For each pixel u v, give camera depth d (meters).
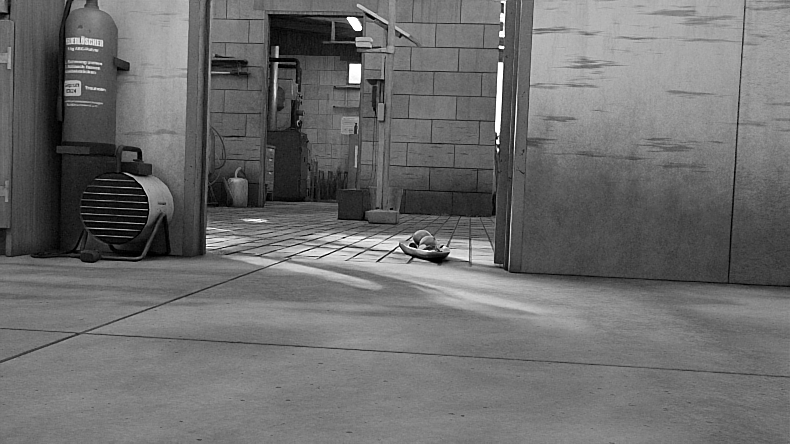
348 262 2.395
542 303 1.647
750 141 2.199
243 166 8.206
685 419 0.810
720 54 2.199
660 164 2.226
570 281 2.107
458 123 7.958
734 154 2.205
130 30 2.371
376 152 8.056
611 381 0.965
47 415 0.737
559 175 2.256
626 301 1.737
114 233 2.177
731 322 1.491
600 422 0.786
